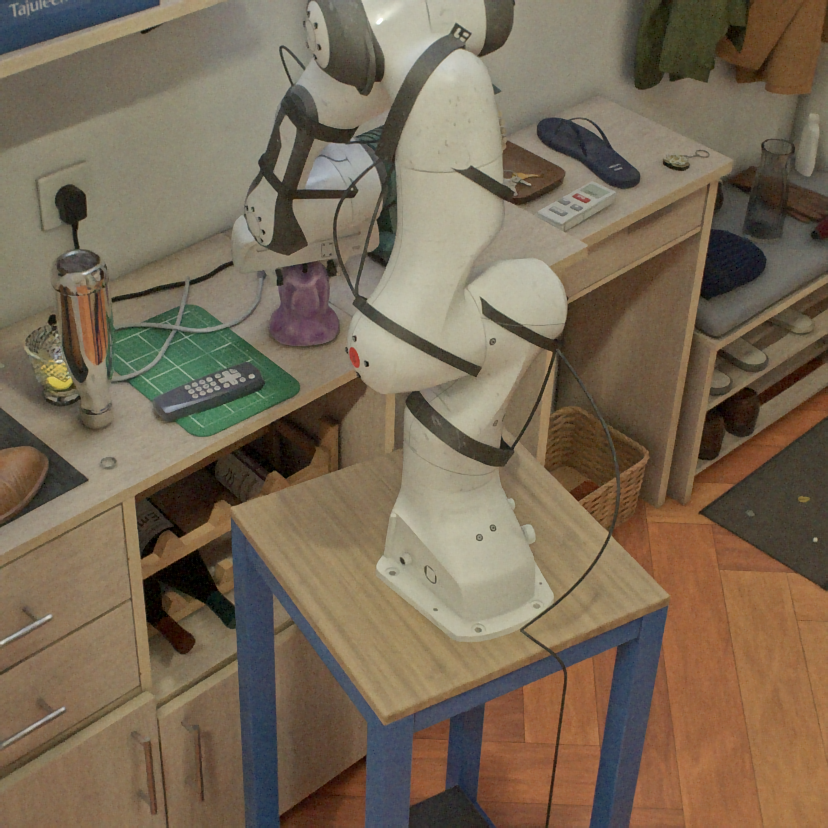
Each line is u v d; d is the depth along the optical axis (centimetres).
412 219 169.5
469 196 167.0
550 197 280.6
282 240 200.9
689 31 299.4
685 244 306.0
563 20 292.7
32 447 208.5
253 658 217.4
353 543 200.6
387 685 182.7
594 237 273.2
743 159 360.7
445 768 287.8
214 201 253.3
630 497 335.0
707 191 296.6
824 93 359.1
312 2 167.2
